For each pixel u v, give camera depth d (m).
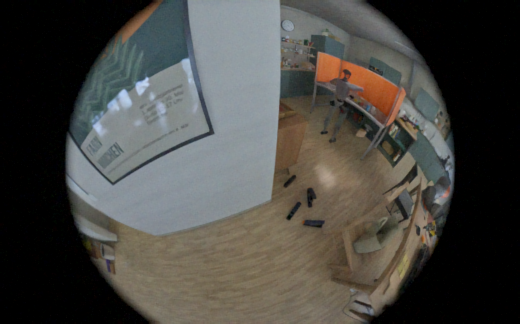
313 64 2.703
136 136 0.282
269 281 0.804
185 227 1.079
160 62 0.172
